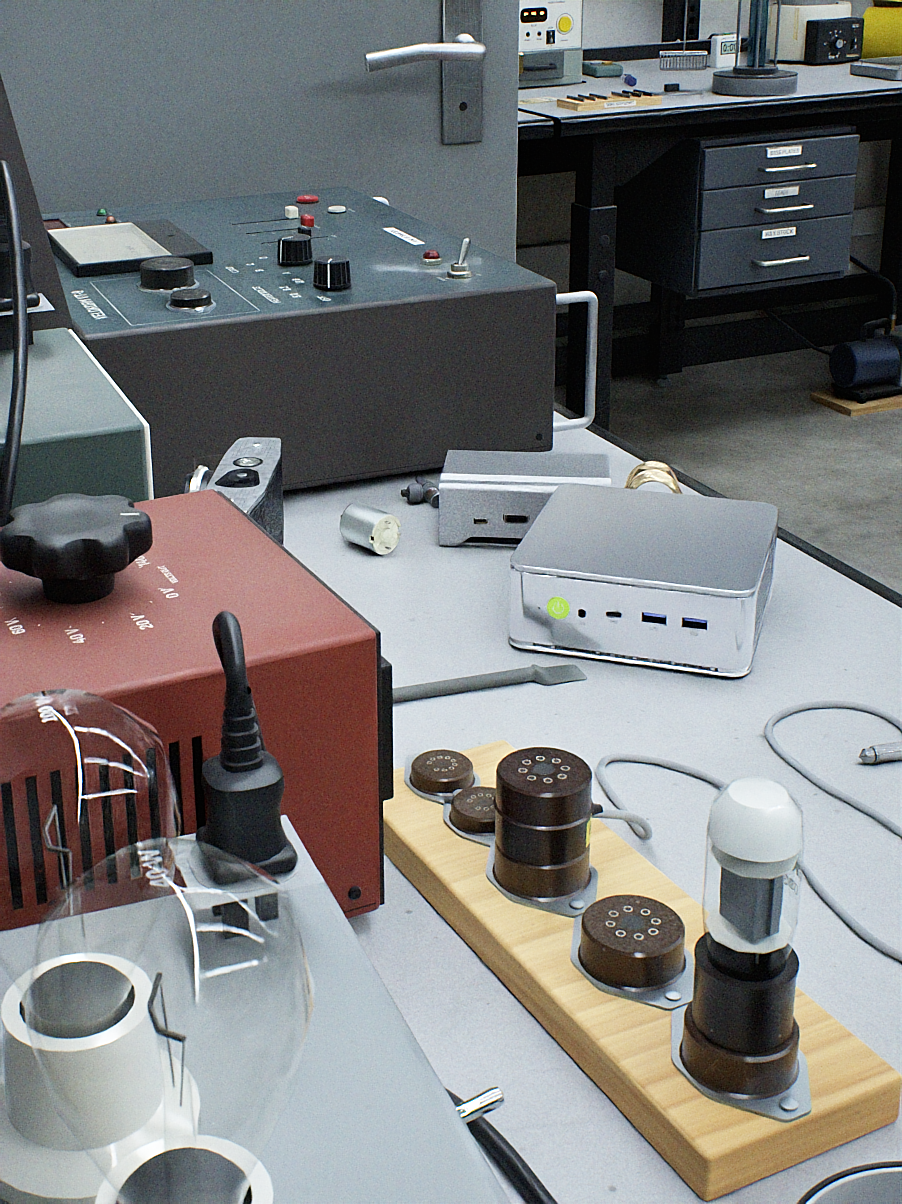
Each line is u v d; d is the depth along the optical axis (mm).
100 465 746
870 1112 524
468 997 598
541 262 3961
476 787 684
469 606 918
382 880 631
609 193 3044
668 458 3579
